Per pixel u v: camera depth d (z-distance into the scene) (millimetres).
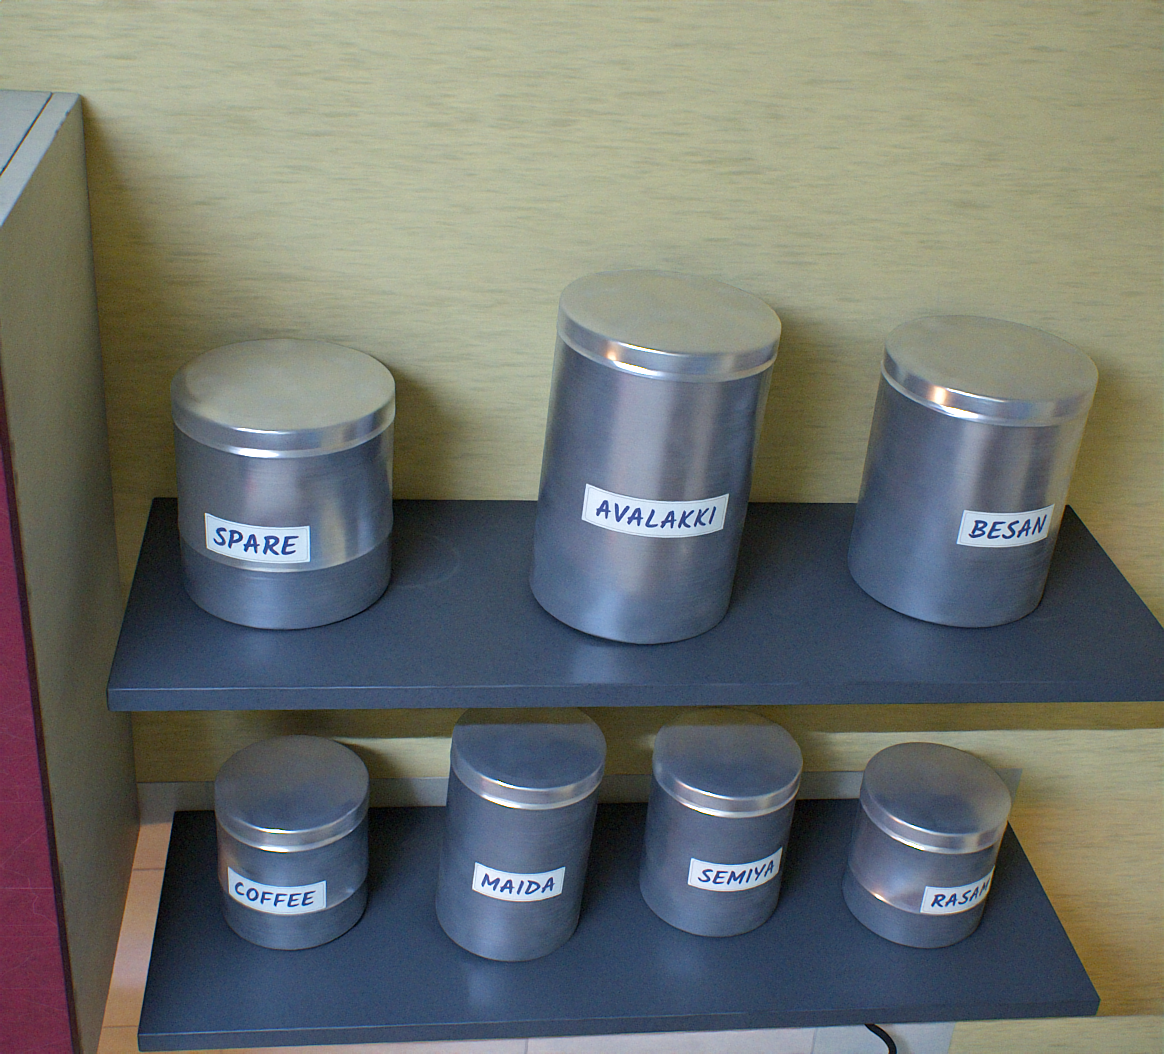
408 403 1250
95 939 1190
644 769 1460
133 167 1133
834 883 1398
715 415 1048
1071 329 1285
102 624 1210
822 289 1242
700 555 1104
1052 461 1123
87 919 1155
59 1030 1103
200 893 1329
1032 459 1113
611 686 1086
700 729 1320
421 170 1159
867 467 1194
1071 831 1561
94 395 1167
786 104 1166
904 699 1121
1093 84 1185
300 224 1168
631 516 1077
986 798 1310
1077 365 1138
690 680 1097
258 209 1159
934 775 1328
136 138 1123
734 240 1214
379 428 1085
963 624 1177
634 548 1089
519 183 1172
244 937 1284
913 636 1166
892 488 1159
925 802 1298
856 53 1153
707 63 1144
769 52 1145
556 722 1266
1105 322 1286
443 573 1193
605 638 1127
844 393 1290
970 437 1105
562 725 1264
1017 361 1128
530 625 1141
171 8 1083
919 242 1232
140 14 1082
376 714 1395
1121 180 1226
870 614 1188
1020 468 1114
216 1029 1206
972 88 1176
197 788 1410
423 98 1133
